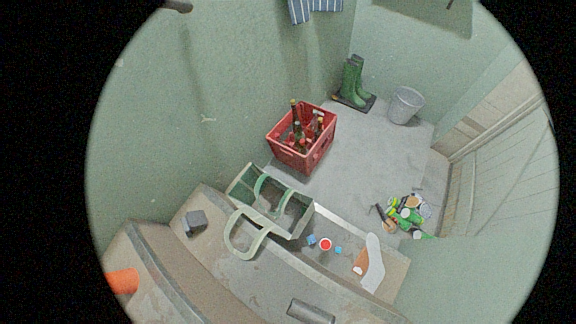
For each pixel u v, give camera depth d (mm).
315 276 464
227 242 479
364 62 1171
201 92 410
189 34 277
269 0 386
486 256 312
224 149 636
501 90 540
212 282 407
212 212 537
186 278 338
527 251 211
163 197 449
